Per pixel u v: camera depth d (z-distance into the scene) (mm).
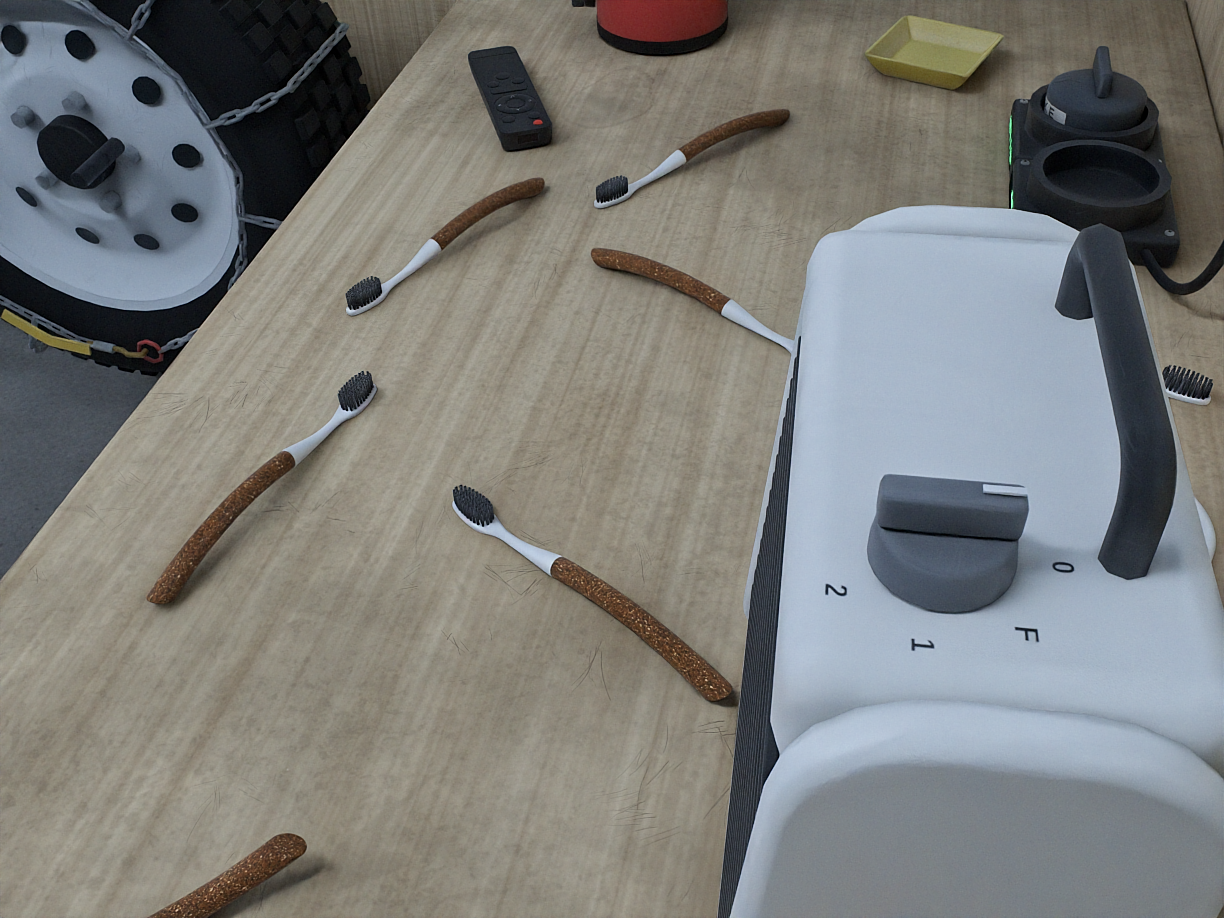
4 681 566
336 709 547
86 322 1672
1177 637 267
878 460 312
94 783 524
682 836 495
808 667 269
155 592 588
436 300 776
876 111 938
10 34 1443
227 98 1364
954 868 278
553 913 473
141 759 532
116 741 539
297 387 716
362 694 553
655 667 558
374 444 677
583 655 565
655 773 517
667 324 748
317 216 855
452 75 1009
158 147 1497
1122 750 248
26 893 488
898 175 867
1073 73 846
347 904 479
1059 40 1016
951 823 266
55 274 1656
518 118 914
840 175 870
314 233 839
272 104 1360
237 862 494
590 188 869
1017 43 1015
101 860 497
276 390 715
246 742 536
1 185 1621
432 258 802
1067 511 296
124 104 1464
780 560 353
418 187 879
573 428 681
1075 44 1010
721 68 1001
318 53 1423
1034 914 286
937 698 264
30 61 1456
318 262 812
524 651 568
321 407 702
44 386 2178
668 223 832
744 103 955
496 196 830
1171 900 273
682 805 506
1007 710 256
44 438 2074
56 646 580
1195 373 696
